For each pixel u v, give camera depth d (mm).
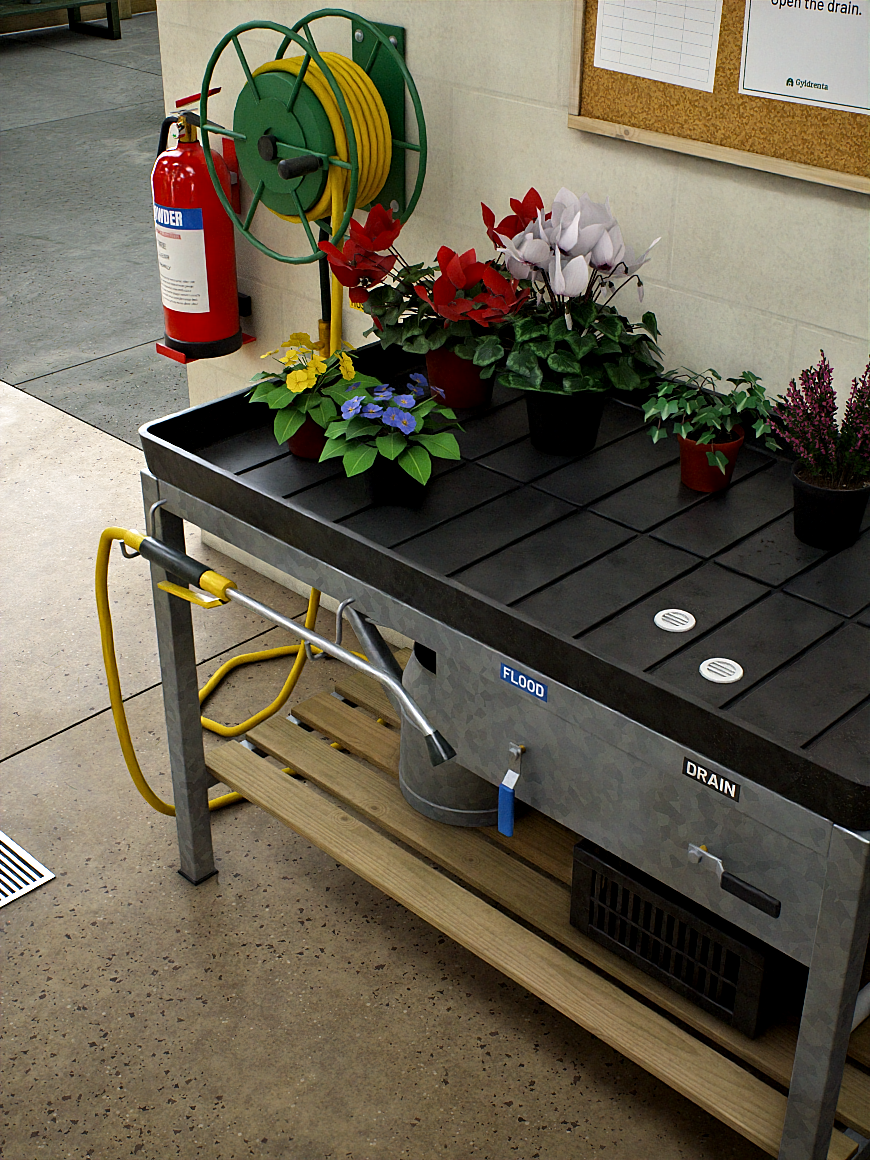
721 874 1572
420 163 2446
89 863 2527
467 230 2552
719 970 1909
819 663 1704
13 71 7869
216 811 2646
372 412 1972
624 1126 2064
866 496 1893
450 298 2147
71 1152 2025
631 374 2055
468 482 2095
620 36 2180
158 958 2337
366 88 2430
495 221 2500
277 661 3058
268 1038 2198
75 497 3682
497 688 1765
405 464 1954
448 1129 2059
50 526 3553
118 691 2351
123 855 2545
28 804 2661
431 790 2277
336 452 1990
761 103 2061
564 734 1711
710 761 1563
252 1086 2122
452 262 2077
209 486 2027
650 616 1791
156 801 2516
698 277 2256
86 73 7832
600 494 2065
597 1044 2190
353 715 2539
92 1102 2097
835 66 1966
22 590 3298
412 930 2391
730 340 2256
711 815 1592
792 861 1534
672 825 1640
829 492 1879
